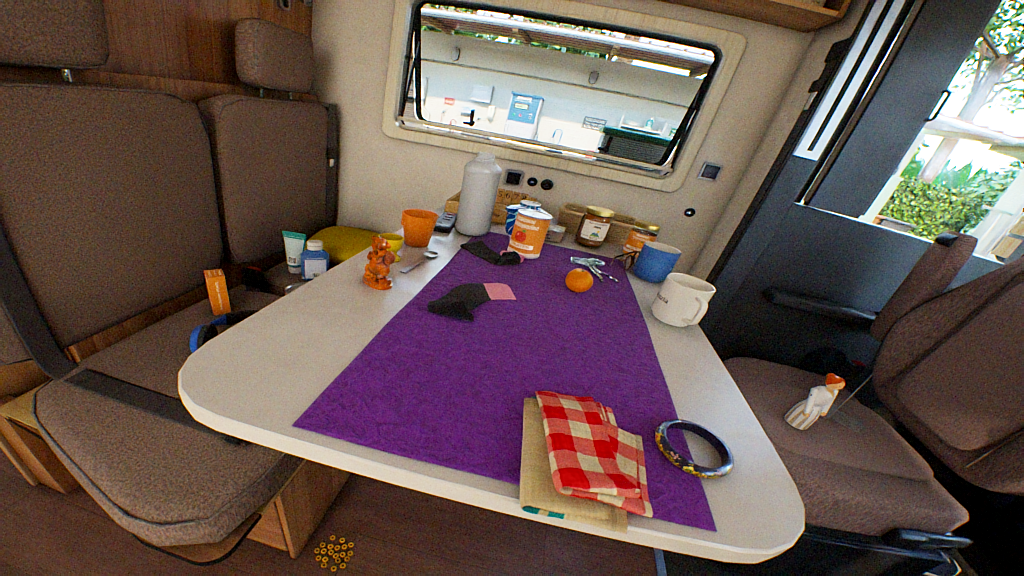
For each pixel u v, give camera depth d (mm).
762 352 1249
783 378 1003
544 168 1266
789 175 930
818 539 778
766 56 989
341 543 828
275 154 1044
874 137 869
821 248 1044
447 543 874
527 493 288
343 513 896
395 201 1425
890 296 1070
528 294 665
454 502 979
